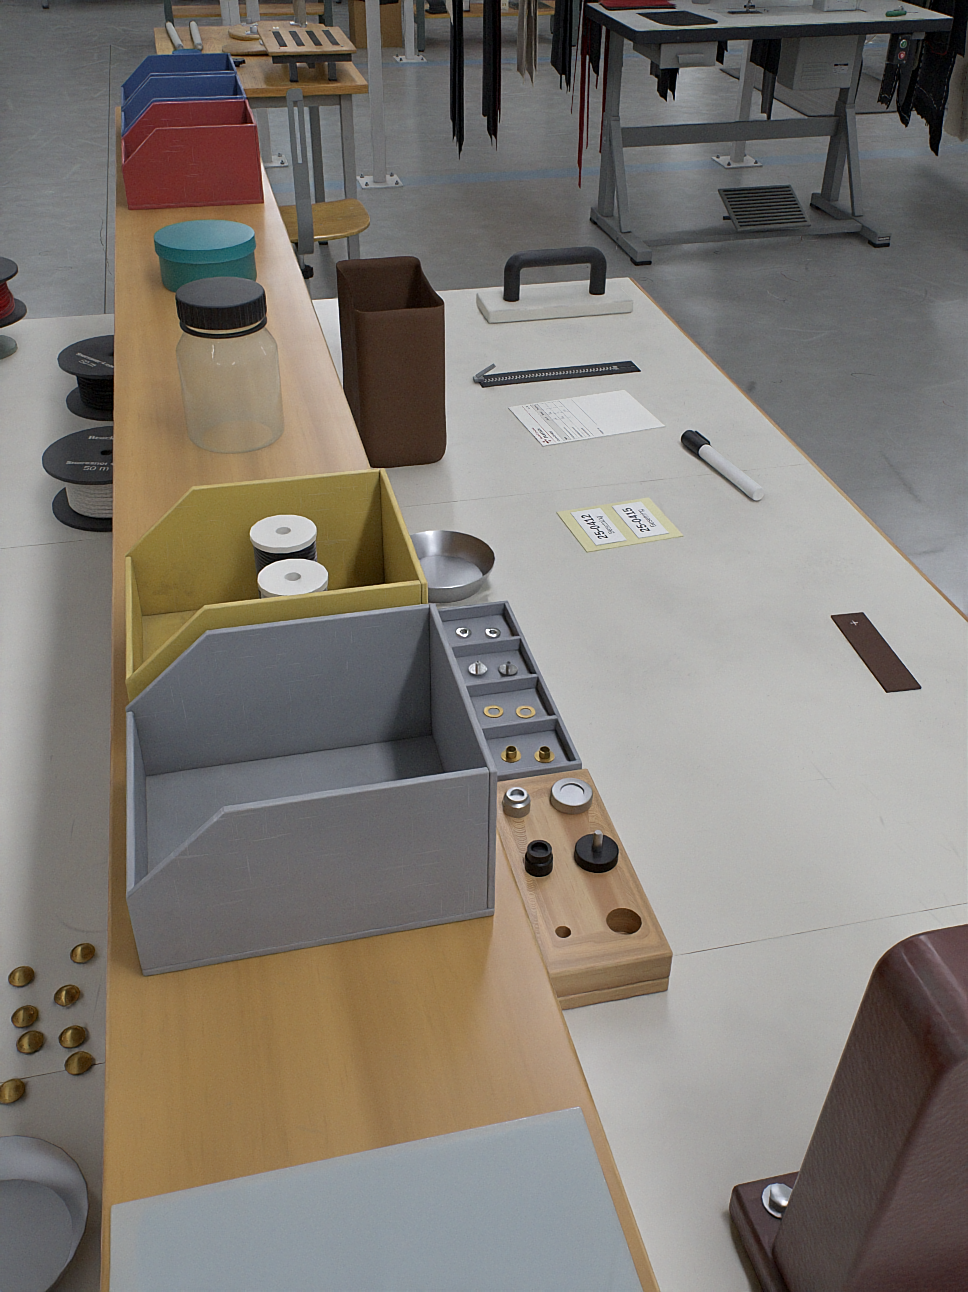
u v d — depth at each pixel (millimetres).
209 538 589
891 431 3461
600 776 907
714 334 4043
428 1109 389
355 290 1345
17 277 4409
